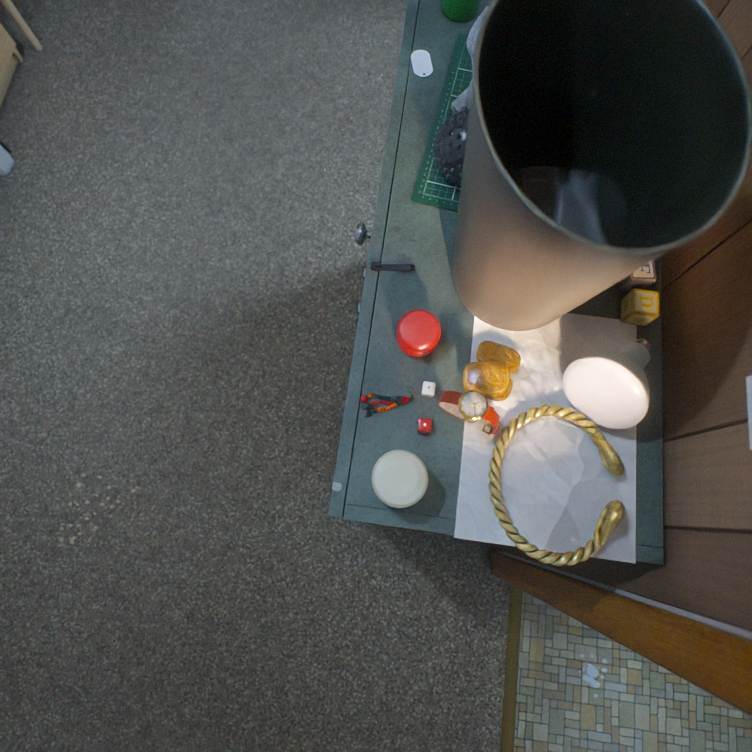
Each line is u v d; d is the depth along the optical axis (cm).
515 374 62.3
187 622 132.9
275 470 143.1
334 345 152.6
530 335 63.6
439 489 58.7
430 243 66.9
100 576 135.7
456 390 61.8
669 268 64.6
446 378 62.2
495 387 58.8
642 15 42.1
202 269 158.9
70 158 169.2
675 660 51.5
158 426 146.2
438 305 64.6
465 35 75.4
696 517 52.5
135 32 182.9
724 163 37.5
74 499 140.9
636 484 59.0
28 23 183.8
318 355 151.8
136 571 136.1
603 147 52.9
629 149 50.2
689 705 128.4
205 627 132.6
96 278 158.0
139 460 143.7
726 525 47.8
